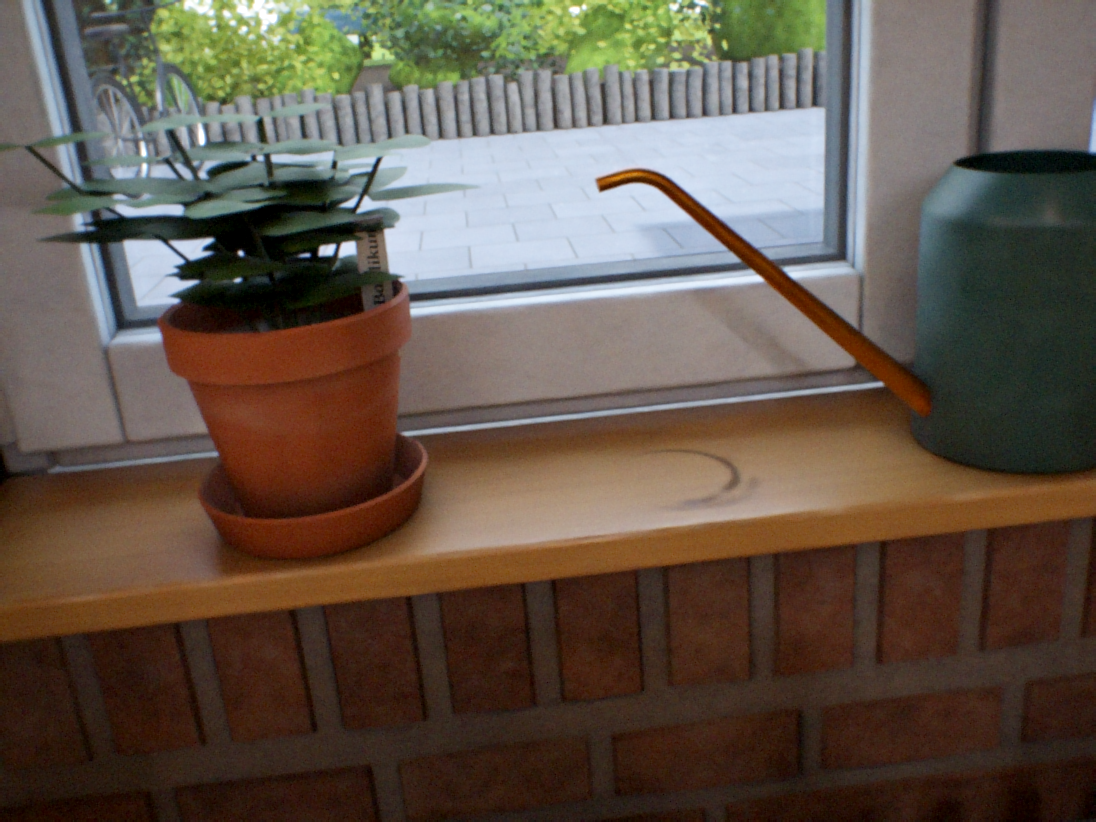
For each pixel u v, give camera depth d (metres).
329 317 0.549
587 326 0.618
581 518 0.528
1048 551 0.598
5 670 0.558
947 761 0.648
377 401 0.508
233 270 0.452
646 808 0.637
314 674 0.582
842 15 0.603
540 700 0.602
